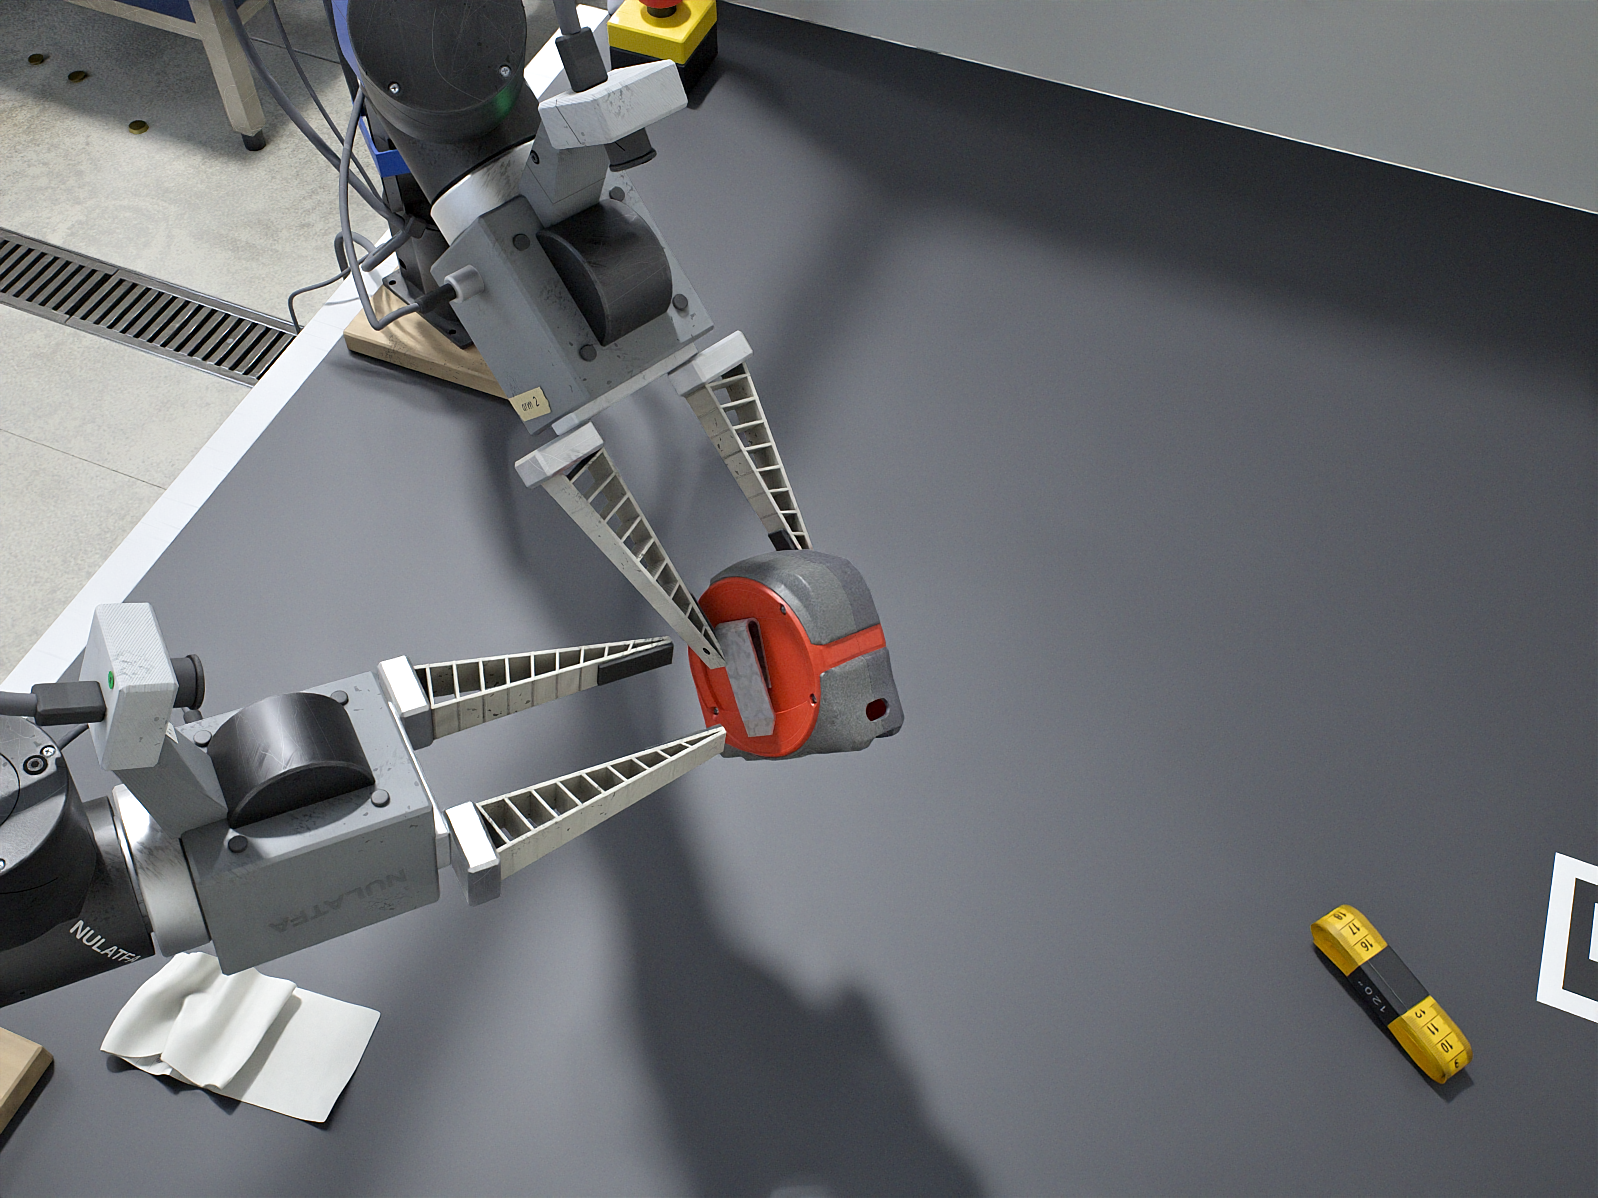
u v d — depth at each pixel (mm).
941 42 1281
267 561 959
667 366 599
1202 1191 738
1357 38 1143
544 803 538
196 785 475
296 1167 739
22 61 2627
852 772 874
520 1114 756
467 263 569
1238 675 917
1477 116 1153
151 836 486
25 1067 749
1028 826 854
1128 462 1017
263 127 2527
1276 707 903
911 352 1076
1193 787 871
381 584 949
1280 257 1141
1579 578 964
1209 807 863
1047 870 838
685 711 897
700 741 573
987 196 1178
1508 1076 773
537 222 557
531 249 554
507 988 794
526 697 581
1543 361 1079
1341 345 1086
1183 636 933
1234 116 1230
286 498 989
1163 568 964
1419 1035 760
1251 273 1130
